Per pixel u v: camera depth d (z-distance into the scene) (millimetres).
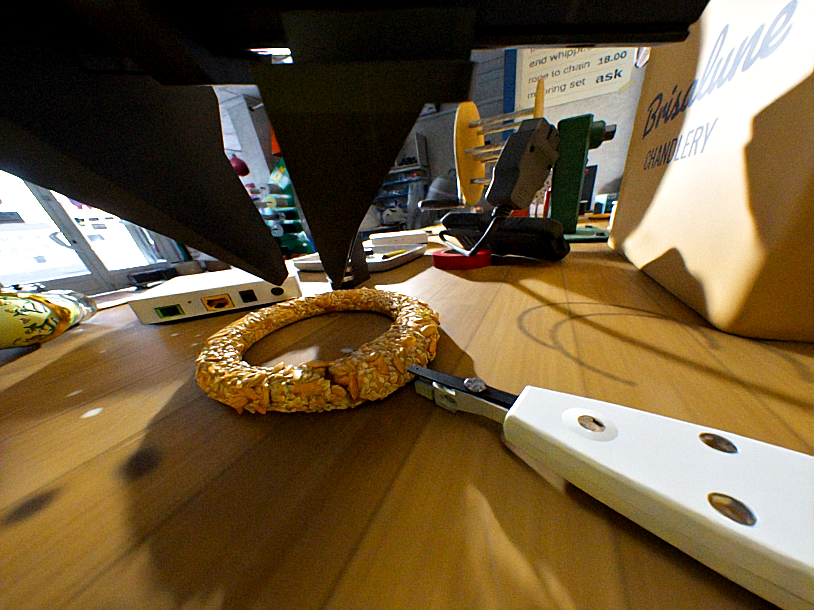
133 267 4224
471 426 76
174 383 113
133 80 56
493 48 51
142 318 179
